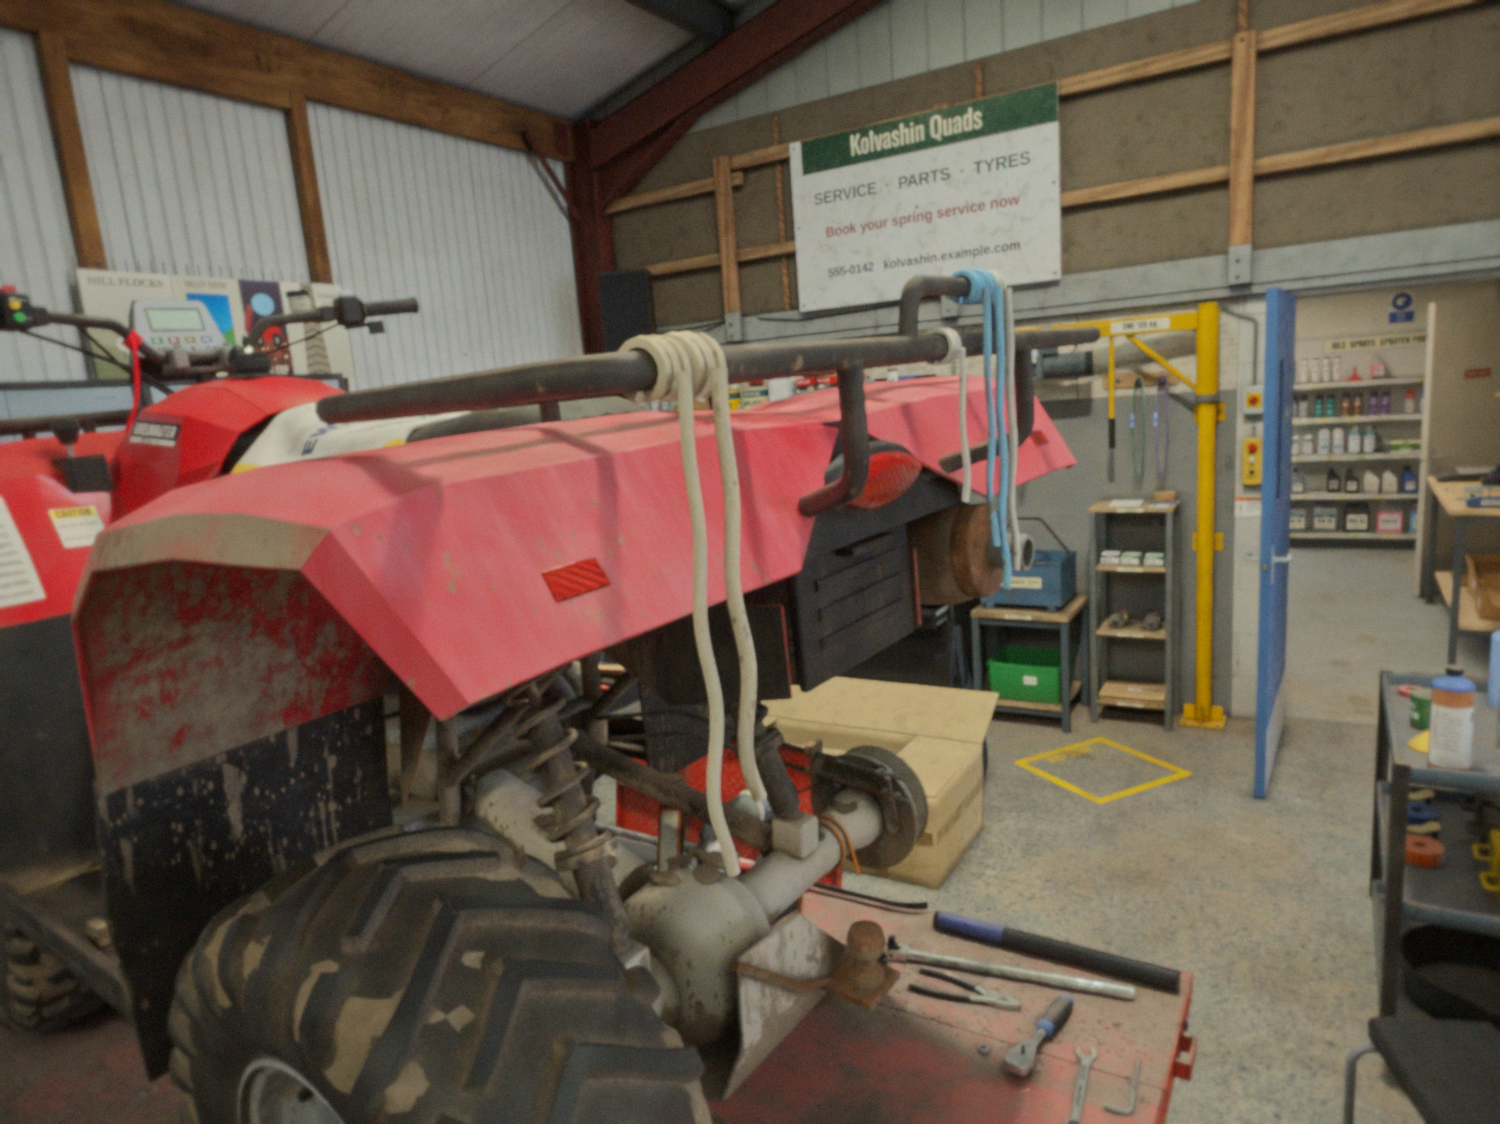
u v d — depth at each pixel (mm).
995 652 5481
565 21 5116
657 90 5741
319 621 1073
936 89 5016
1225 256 4425
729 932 1115
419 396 611
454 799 1326
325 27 4560
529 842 1288
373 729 1190
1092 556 4787
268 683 1048
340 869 841
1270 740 4062
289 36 4544
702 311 6047
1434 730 2227
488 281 5707
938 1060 1415
